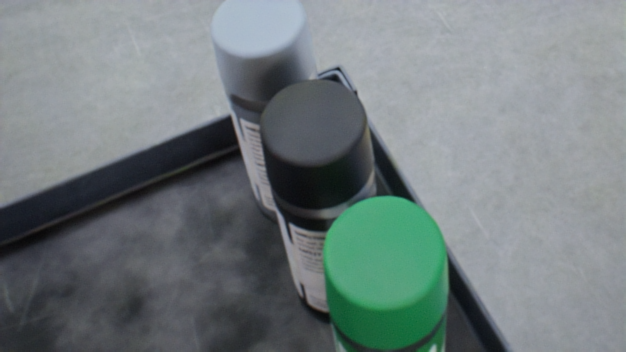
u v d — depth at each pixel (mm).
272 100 450
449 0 1984
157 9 1978
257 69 484
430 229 390
